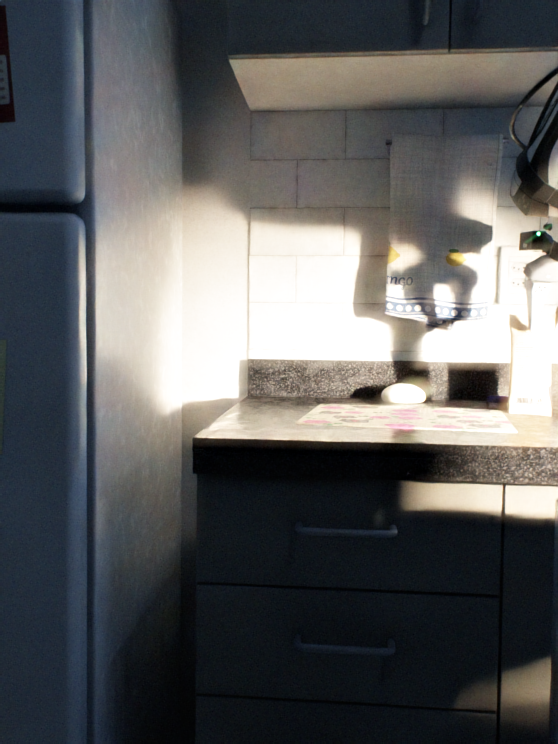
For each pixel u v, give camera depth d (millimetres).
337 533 981
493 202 1457
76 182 935
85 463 979
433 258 1457
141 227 1229
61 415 946
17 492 958
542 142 1020
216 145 1575
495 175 1455
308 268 1568
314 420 1178
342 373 1558
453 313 1469
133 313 1190
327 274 1566
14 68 923
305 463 993
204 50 1565
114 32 1074
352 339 1569
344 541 1018
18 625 969
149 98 1268
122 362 1135
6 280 941
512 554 998
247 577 1033
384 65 1275
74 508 957
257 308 1584
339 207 1555
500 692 1011
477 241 1456
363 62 1261
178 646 1572
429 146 1463
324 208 1558
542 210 1065
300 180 1558
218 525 1033
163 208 1376
